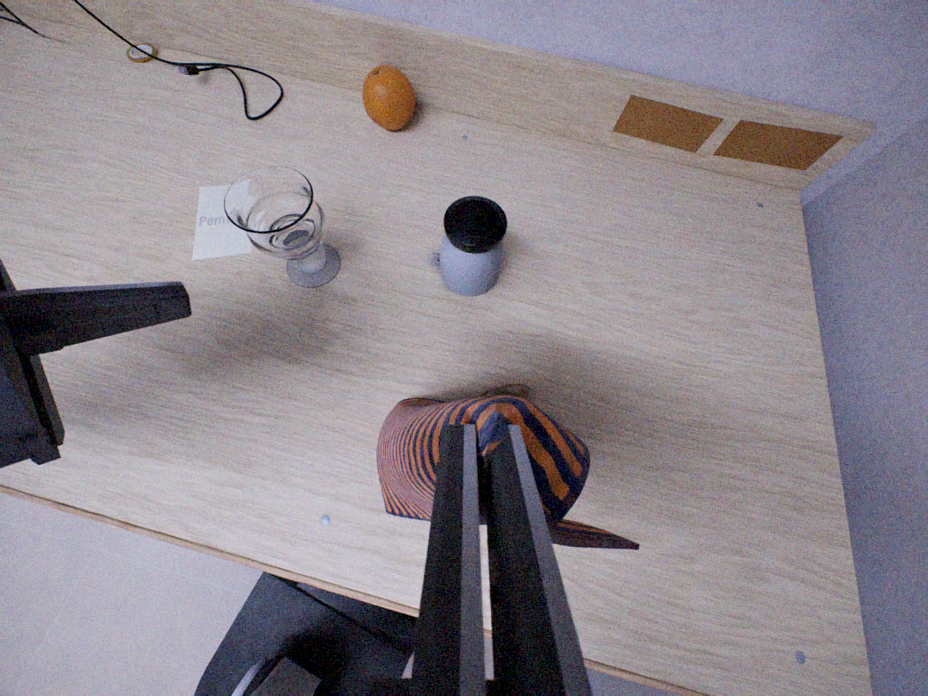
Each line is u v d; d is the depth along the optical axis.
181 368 0.335
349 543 0.289
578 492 0.108
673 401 0.348
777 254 0.424
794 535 0.308
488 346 0.360
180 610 0.979
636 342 0.370
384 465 0.242
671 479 0.321
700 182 0.462
